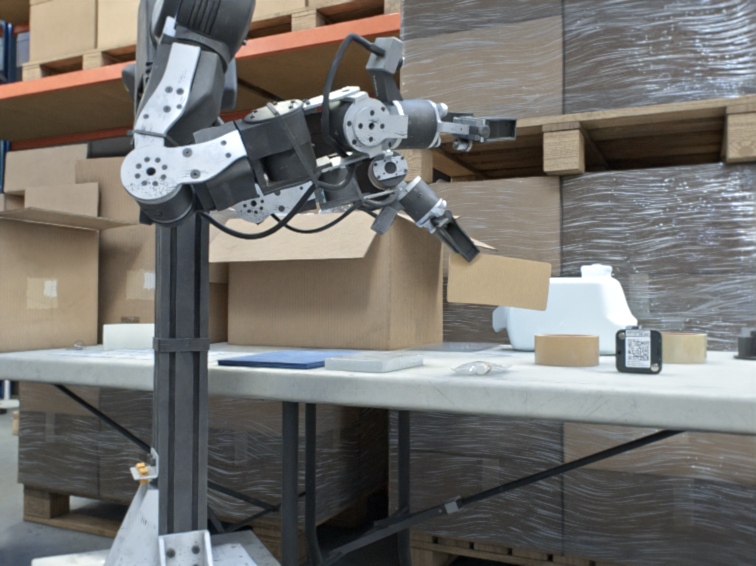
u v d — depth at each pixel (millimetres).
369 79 4227
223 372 1076
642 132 1993
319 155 4928
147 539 861
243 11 748
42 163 2593
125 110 4938
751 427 775
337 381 992
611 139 2143
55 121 5250
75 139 5631
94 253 1576
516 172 2619
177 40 739
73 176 2528
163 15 734
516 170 2579
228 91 869
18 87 4368
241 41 768
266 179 754
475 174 2553
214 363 1148
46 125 5371
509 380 917
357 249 1382
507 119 803
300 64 3962
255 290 1606
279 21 3705
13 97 4417
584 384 876
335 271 1514
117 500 2473
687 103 1759
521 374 993
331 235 1450
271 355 1192
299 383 1018
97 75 4088
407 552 1608
